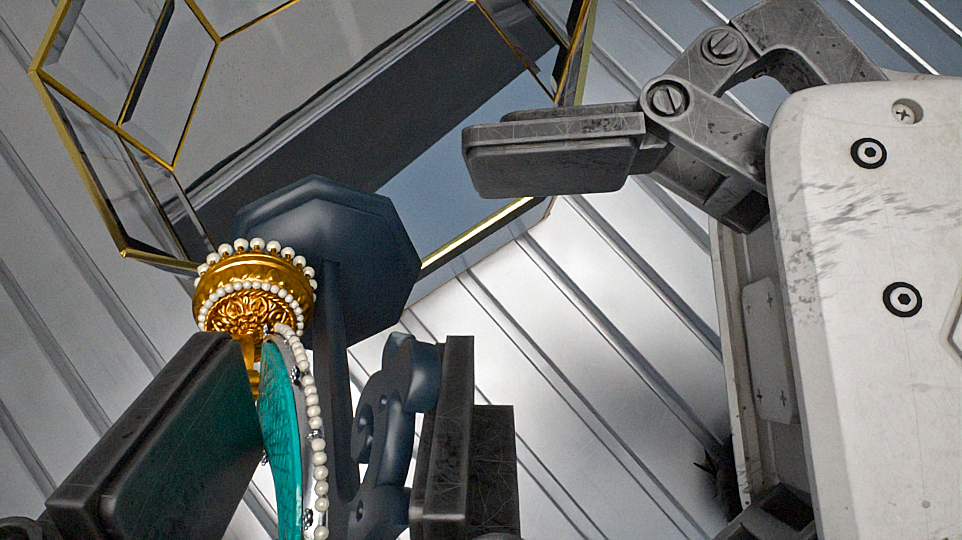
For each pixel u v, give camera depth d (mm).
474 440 82
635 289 340
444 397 79
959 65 385
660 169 133
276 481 97
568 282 346
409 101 362
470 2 382
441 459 68
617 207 353
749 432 126
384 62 369
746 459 126
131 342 326
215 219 340
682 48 383
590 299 338
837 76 118
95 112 331
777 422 114
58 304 330
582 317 335
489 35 376
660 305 338
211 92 361
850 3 399
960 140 90
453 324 332
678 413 334
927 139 91
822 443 84
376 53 371
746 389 128
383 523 73
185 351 89
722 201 123
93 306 330
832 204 90
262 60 368
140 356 324
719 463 298
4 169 350
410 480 310
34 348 323
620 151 114
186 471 80
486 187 134
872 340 84
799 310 90
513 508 71
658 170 133
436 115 360
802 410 88
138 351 325
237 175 347
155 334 327
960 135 91
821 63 119
